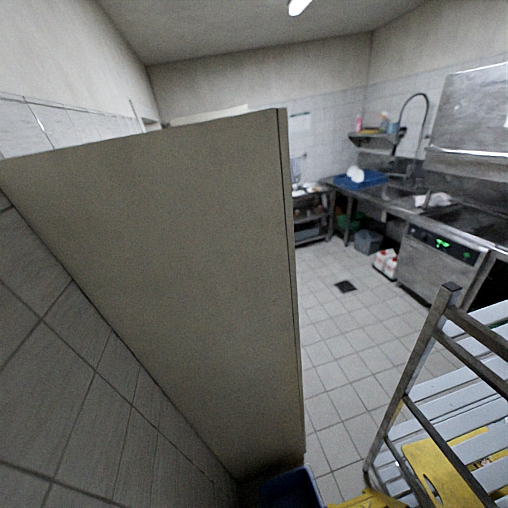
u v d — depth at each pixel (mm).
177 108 2568
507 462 574
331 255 3122
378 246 2930
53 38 601
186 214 401
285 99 2785
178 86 2468
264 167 392
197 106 2604
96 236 383
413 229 1970
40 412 290
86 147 316
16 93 411
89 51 844
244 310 565
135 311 485
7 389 260
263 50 2486
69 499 297
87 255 396
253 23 1790
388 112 2719
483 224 1918
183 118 2354
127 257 416
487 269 1532
